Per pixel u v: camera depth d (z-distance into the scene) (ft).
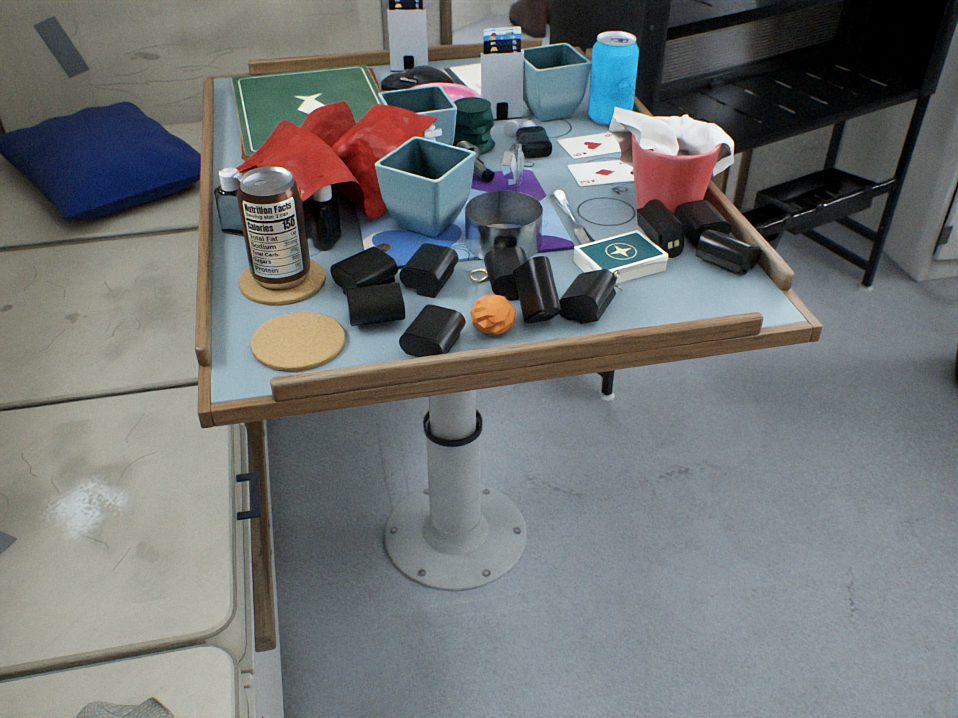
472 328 3.183
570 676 4.794
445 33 7.053
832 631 5.007
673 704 4.667
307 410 2.925
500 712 4.634
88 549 3.560
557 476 5.932
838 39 6.987
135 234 5.504
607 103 4.387
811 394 6.567
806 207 6.639
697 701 4.680
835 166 8.623
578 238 3.640
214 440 4.057
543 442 6.182
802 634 4.992
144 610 3.343
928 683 4.758
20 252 5.300
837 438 6.208
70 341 4.609
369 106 4.582
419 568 5.318
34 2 6.070
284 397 2.874
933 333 7.137
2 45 6.185
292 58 5.014
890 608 5.124
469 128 4.139
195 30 6.388
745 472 5.957
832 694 4.710
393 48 4.965
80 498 3.770
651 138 3.660
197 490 3.812
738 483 5.880
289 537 5.536
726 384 6.656
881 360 6.873
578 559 5.400
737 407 6.458
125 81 6.493
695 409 6.442
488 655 4.893
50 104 6.479
